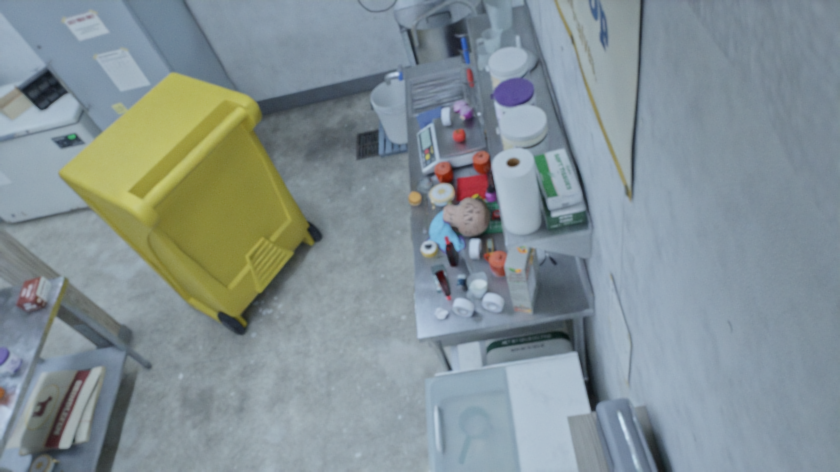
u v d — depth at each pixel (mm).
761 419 728
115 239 4594
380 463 3072
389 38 4633
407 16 3693
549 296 2402
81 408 3298
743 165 639
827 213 463
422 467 3011
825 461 576
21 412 3464
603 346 2275
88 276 4413
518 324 2380
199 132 3006
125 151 2974
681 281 977
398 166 4372
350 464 3105
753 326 697
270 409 3404
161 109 3128
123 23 3605
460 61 3470
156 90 3248
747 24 541
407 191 4198
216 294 3433
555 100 2299
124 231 3289
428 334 2423
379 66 4824
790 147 496
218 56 4676
